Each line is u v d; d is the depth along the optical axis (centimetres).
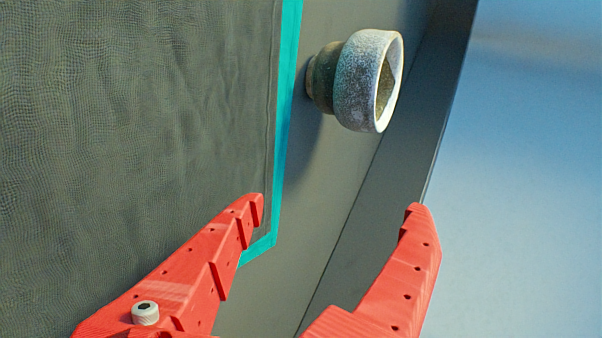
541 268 27.8
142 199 11.7
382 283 8.6
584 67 39.4
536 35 44.7
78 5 8.3
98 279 10.7
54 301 9.4
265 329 23.3
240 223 11.3
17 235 8.2
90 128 9.5
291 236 23.7
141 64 10.5
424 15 45.3
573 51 41.4
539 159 33.8
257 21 15.0
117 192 10.8
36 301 8.9
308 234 26.2
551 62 41.2
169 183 12.7
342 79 17.9
